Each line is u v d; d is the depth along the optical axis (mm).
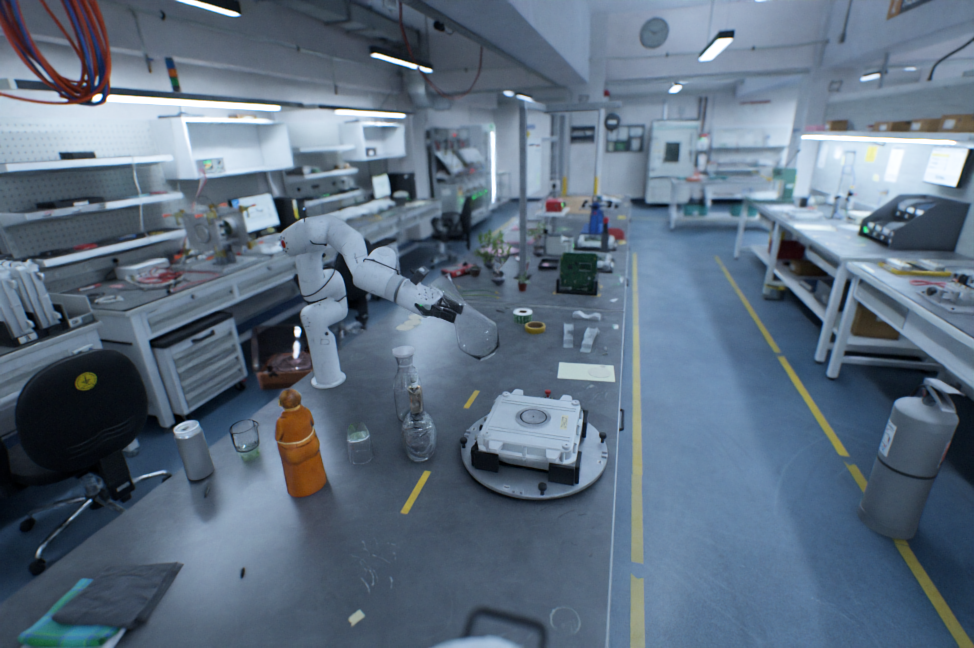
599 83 6315
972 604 1767
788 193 5517
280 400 1136
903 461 1949
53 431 1840
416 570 998
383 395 1683
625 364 3668
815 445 2670
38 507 2248
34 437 1799
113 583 974
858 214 4220
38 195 2888
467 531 1092
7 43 2737
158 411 2934
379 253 1323
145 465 2697
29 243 2864
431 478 1266
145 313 2773
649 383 3382
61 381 1817
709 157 11080
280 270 3834
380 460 1344
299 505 1188
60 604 931
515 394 1442
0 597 1929
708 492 2354
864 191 4572
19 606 950
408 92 7049
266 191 4783
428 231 8174
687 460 2585
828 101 5661
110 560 1048
